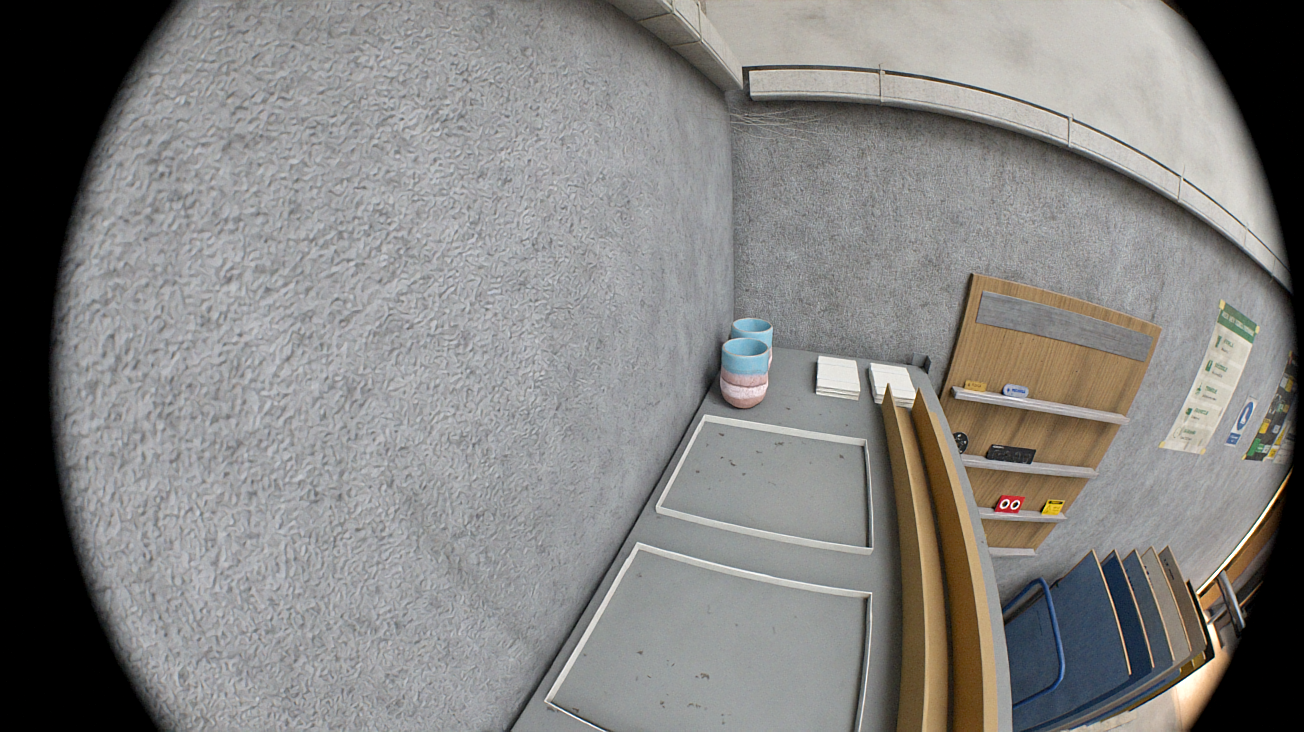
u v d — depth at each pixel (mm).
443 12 96
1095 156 287
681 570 348
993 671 176
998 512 736
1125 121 214
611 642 278
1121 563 496
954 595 254
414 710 122
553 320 241
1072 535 670
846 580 313
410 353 141
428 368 152
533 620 243
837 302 710
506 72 148
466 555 180
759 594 315
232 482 61
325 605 91
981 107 374
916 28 366
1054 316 490
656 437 458
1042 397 573
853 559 333
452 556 169
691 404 587
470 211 158
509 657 212
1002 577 863
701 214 511
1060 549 711
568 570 291
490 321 187
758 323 675
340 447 108
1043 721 411
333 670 84
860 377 656
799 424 548
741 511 412
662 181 369
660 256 395
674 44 316
